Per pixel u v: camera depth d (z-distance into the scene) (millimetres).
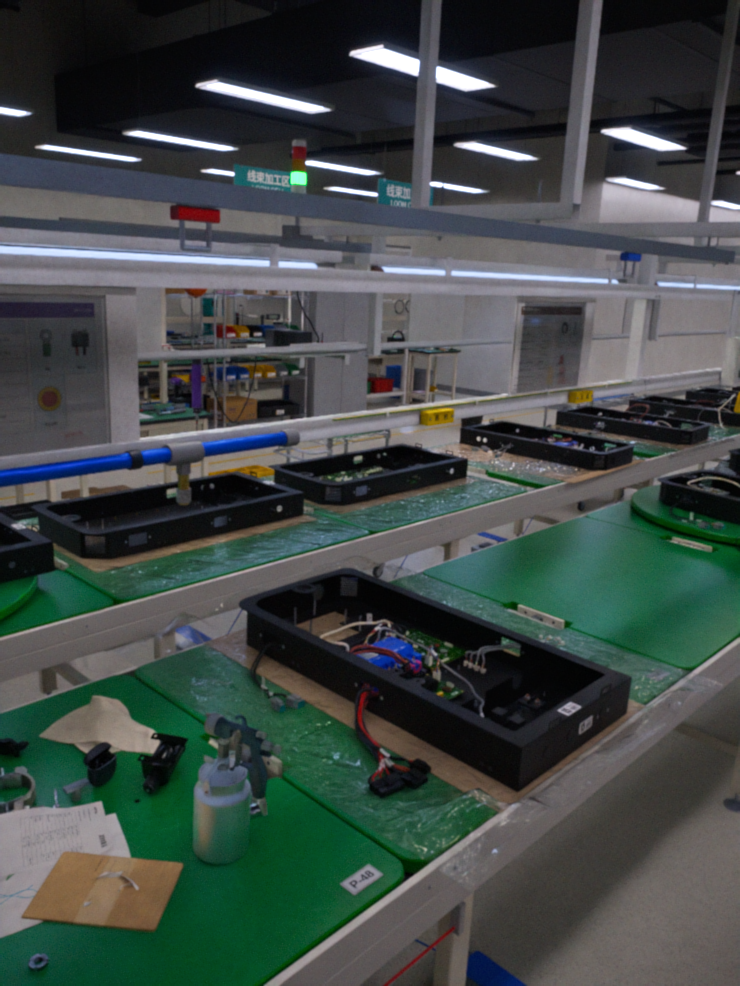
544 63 5902
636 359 2521
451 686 1994
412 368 11666
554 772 1693
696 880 2555
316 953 1228
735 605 2645
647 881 2541
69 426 1222
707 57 5543
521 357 2034
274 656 2116
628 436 5487
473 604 2555
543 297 2042
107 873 1340
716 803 2943
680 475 3802
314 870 1389
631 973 2198
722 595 2726
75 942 1220
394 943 1373
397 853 1440
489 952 2245
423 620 2347
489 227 1585
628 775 3086
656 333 5034
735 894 2503
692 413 6274
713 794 2994
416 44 6188
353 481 3573
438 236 2986
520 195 11772
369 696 1860
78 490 5528
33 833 1446
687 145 8037
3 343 1127
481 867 1538
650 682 2104
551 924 2353
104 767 1571
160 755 1593
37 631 2258
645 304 2474
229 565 2792
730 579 2881
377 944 1336
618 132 7514
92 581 2598
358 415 1646
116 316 1235
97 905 1287
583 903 2439
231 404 8930
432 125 2956
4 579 2440
